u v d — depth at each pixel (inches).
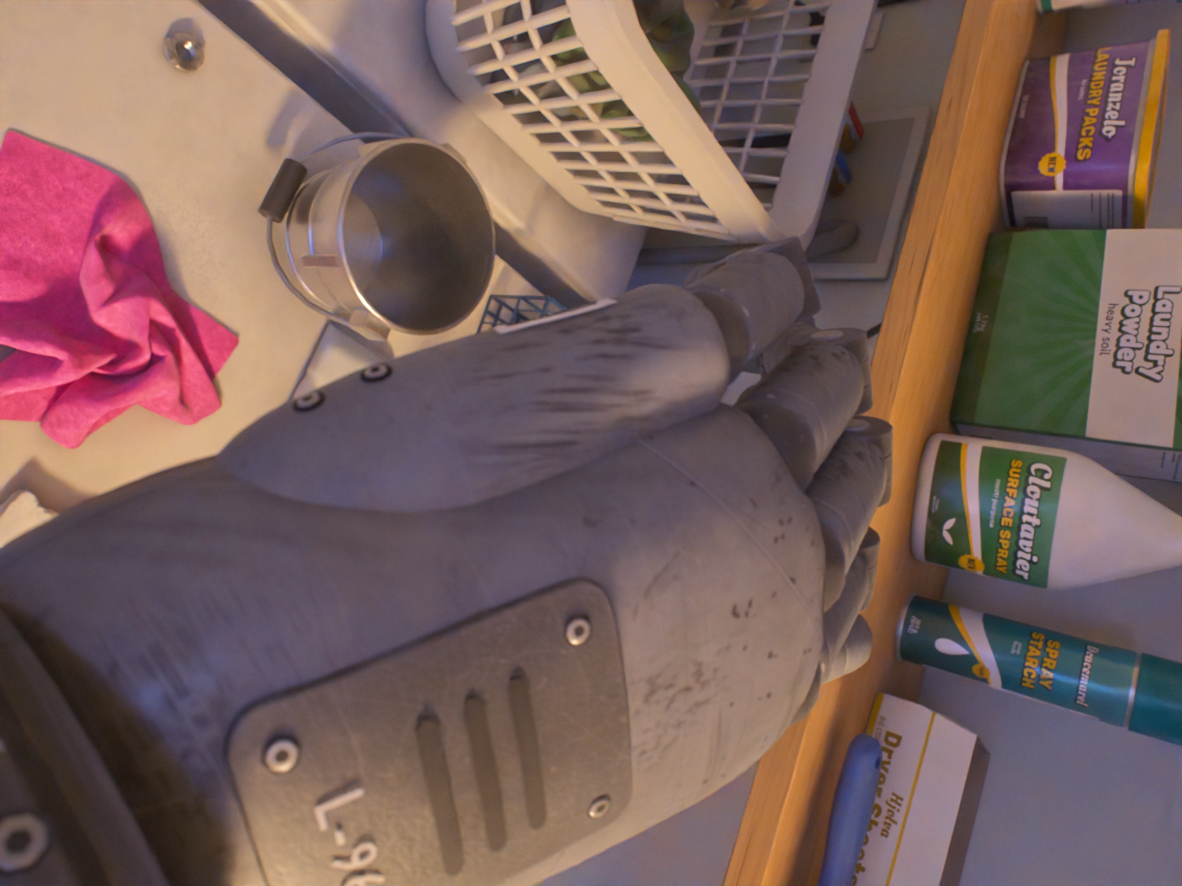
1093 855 22.57
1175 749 22.48
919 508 22.37
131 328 19.66
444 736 2.80
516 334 3.44
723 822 29.17
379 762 2.67
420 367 3.23
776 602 3.79
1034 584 20.81
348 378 3.23
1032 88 26.56
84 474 20.13
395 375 3.19
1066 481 19.98
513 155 31.07
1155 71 23.95
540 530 3.14
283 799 2.52
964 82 22.55
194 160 21.31
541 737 3.06
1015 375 23.87
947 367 23.78
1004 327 24.59
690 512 3.46
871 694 21.86
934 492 22.05
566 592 3.07
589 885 31.11
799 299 4.81
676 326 3.59
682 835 29.84
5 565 2.52
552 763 3.12
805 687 4.26
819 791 19.25
